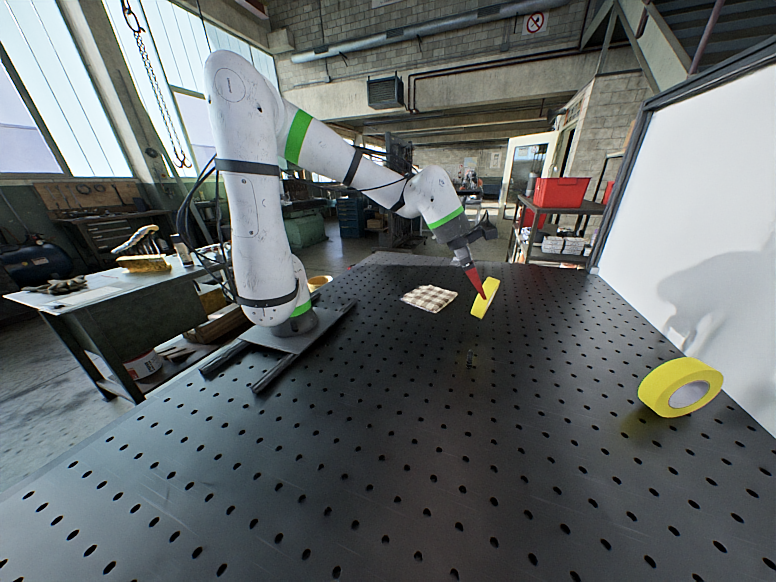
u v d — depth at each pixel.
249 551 0.341
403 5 5.092
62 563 0.333
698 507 0.379
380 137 12.603
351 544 0.345
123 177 4.129
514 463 0.439
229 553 0.339
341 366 0.675
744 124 0.617
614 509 0.376
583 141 3.241
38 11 3.202
